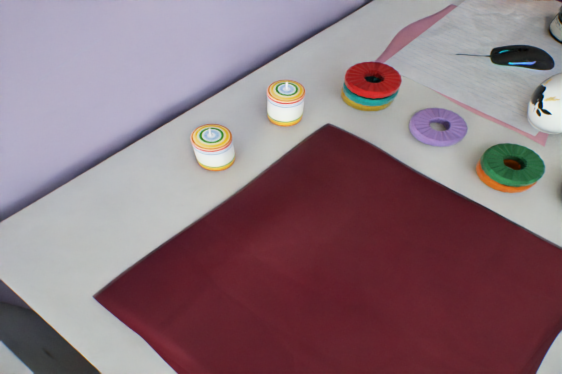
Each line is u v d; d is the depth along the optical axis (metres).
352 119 0.553
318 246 0.457
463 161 0.525
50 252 0.451
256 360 0.399
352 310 0.426
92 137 0.498
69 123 0.457
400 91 0.580
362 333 0.415
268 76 0.587
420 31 0.642
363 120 0.553
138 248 0.456
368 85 0.531
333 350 0.406
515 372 0.400
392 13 0.661
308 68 0.597
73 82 0.420
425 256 0.457
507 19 0.660
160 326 0.406
